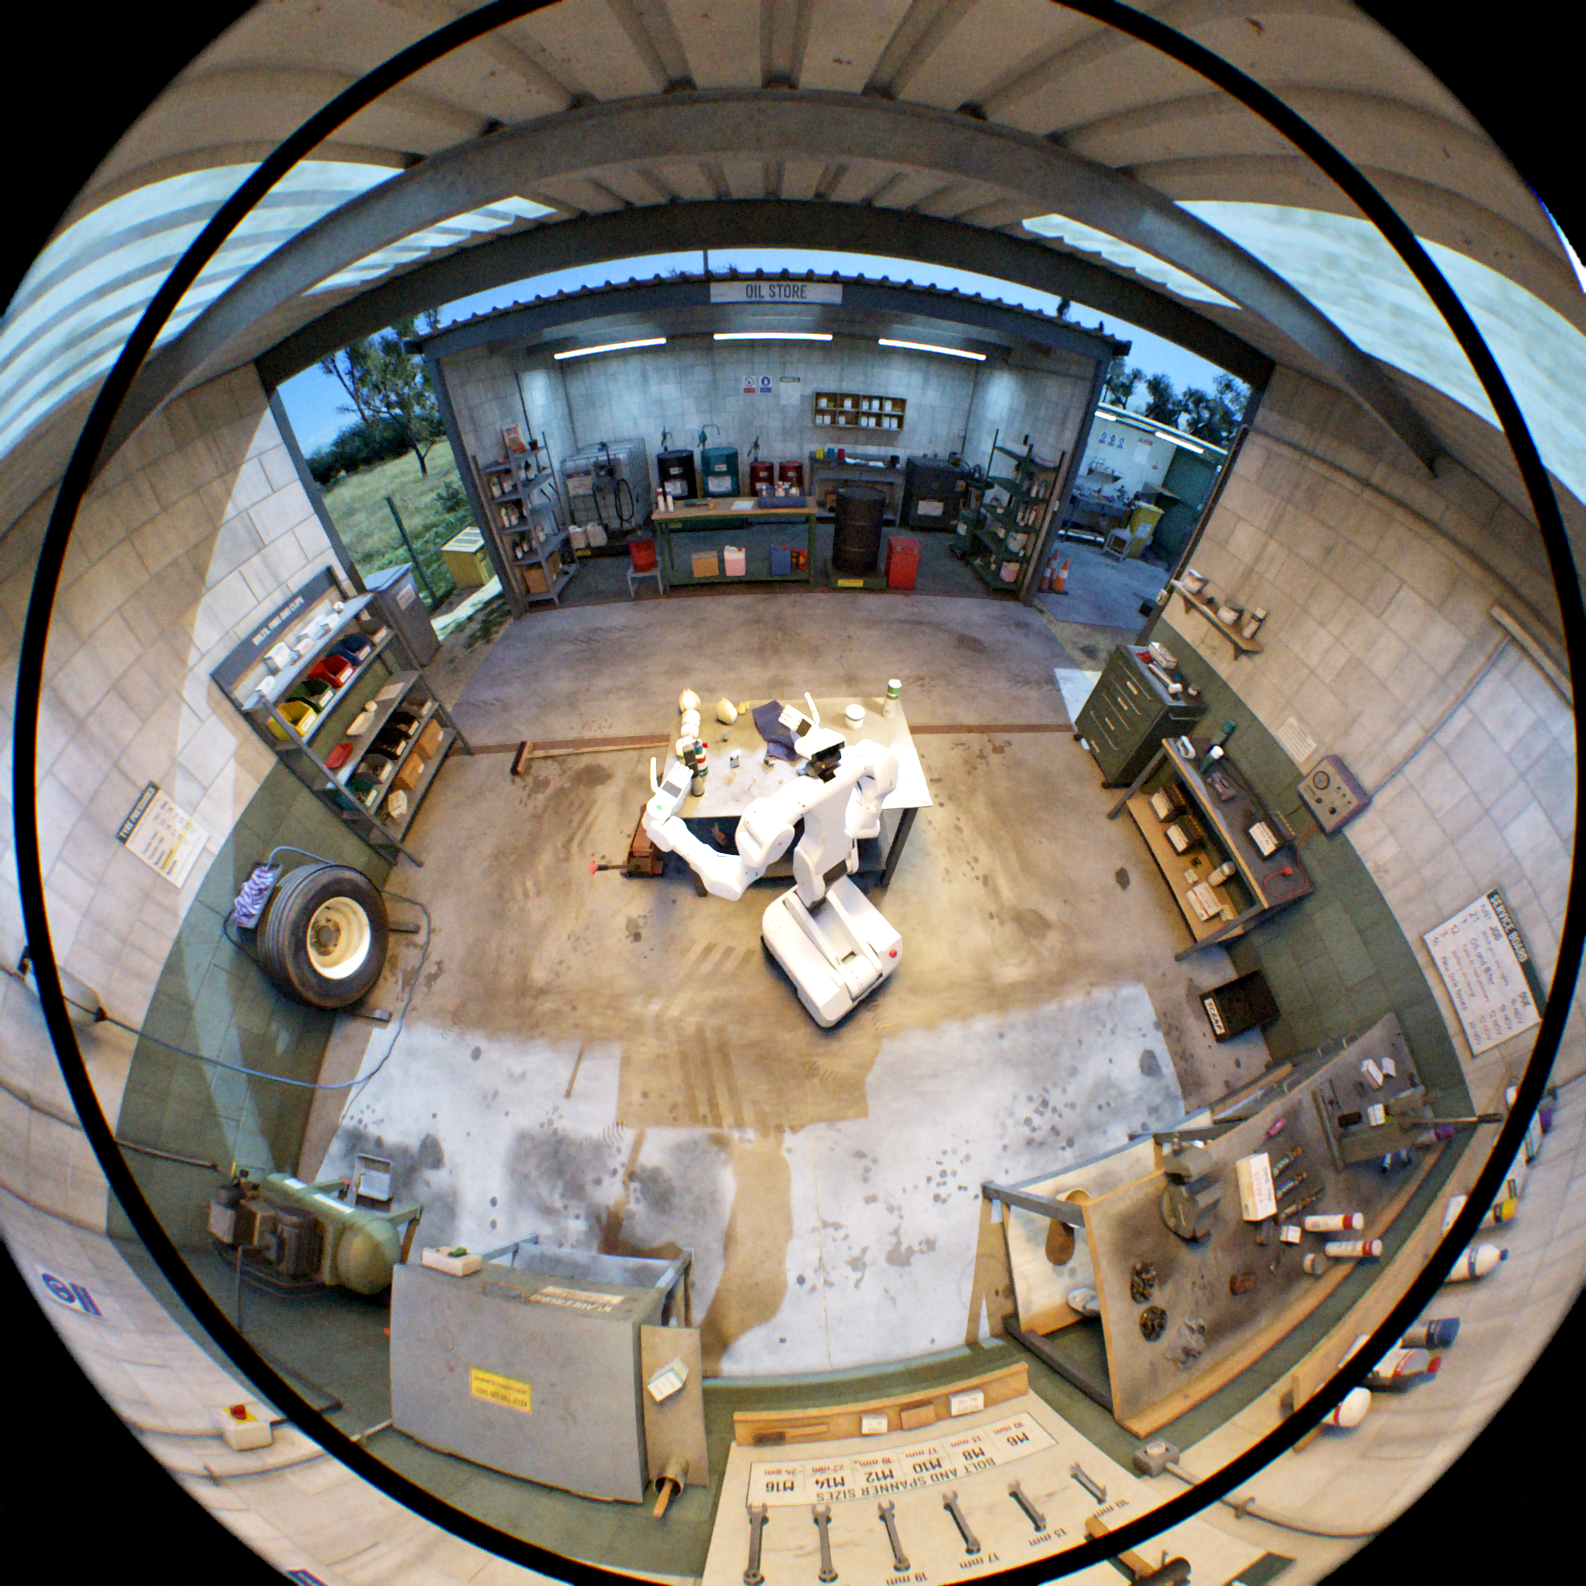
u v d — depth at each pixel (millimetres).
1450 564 735
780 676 3767
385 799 2367
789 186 933
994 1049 1933
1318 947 1535
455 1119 1546
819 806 1279
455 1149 1457
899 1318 1186
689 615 4424
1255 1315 515
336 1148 1283
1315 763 1615
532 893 2381
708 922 2348
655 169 752
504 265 1083
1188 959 2173
